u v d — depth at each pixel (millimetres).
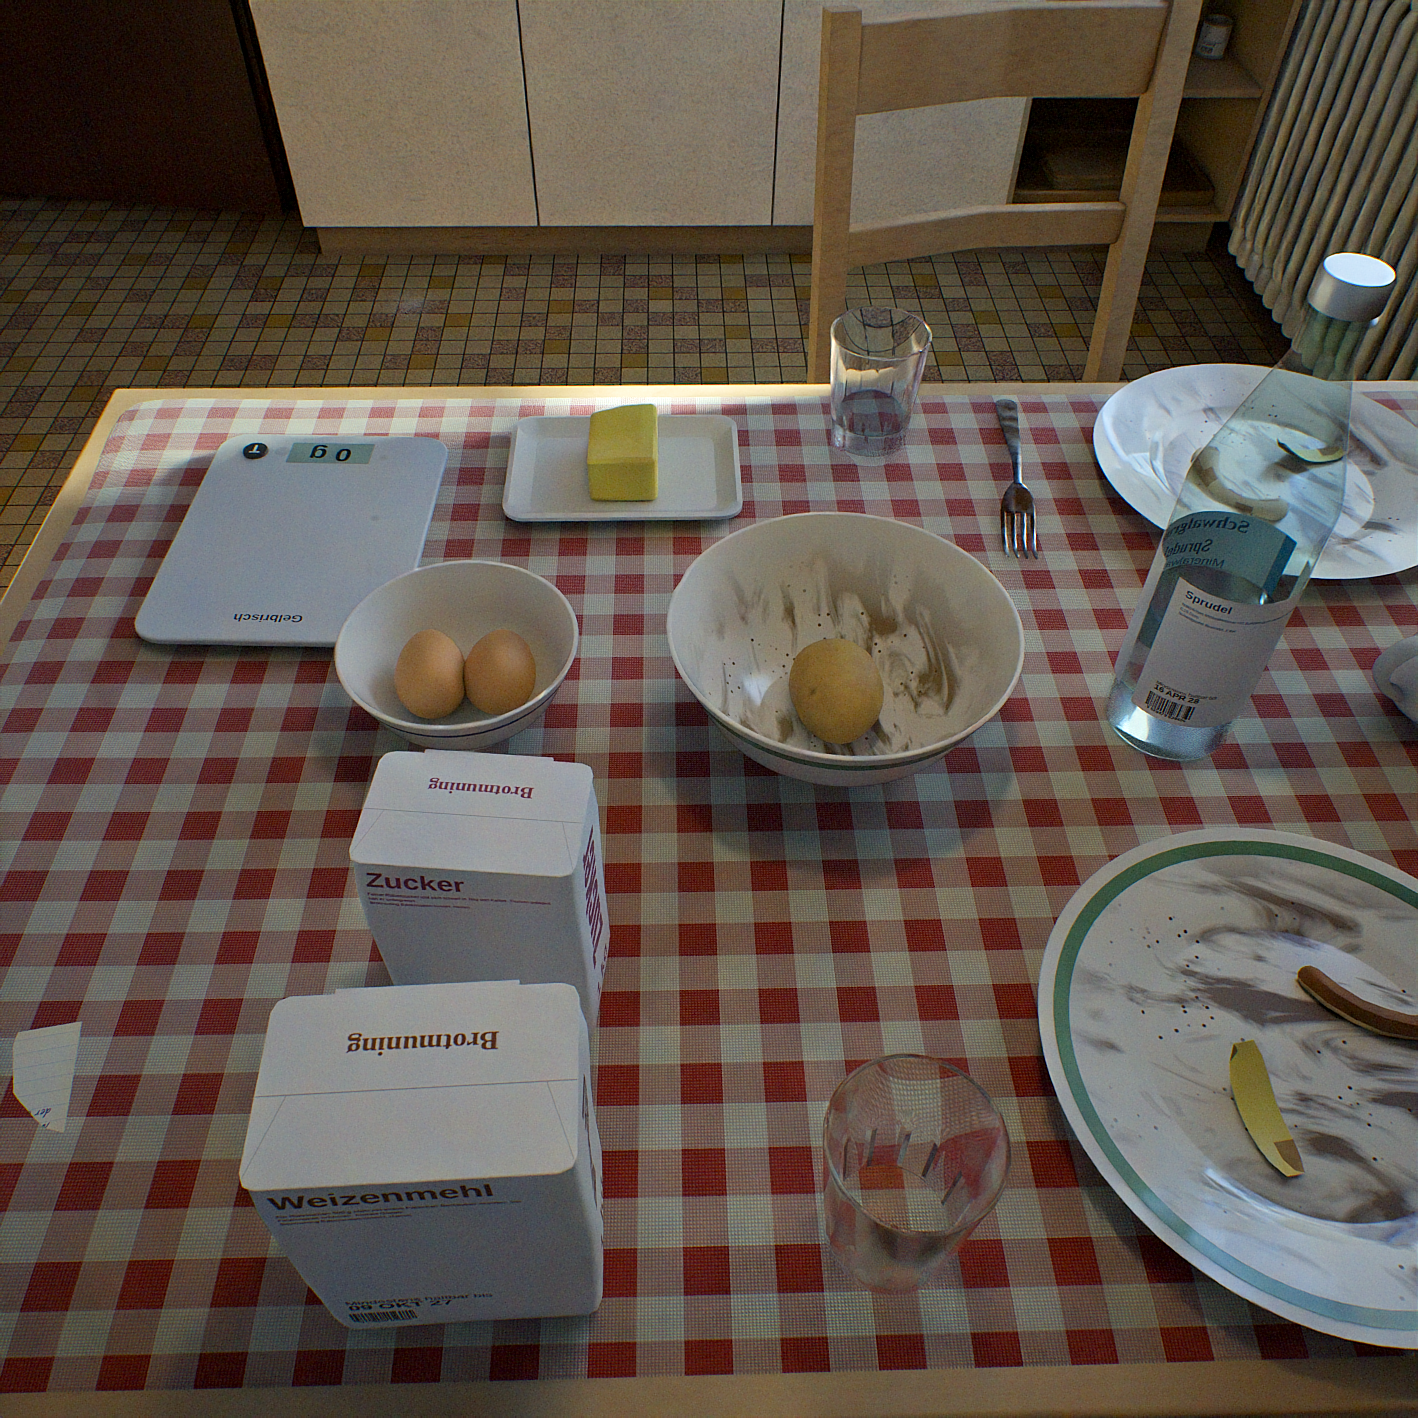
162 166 2710
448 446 922
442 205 2520
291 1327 504
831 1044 594
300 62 2308
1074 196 2598
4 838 671
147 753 715
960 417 954
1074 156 2707
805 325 2480
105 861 663
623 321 2483
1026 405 967
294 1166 393
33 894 647
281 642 756
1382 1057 585
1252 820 691
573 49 2304
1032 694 755
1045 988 590
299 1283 516
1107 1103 556
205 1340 501
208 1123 564
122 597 804
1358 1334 487
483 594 749
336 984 614
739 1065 586
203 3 2439
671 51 2311
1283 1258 512
